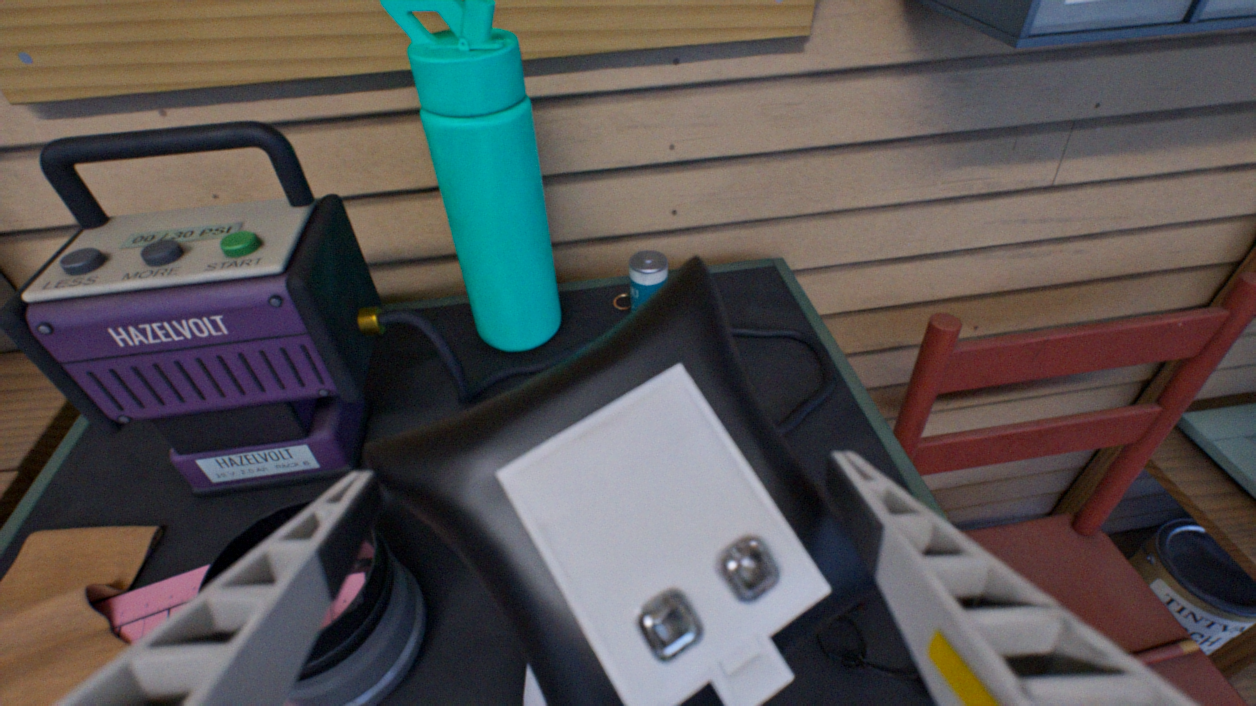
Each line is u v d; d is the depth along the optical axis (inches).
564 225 23.38
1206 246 29.56
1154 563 40.13
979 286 28.86
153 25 16.57
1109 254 28.95
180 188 20.26
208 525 16.00
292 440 15.80
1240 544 32.18
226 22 16.78
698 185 23.27
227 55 17.30
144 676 3.07
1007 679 2.76
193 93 18.50
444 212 22.40
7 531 16.09
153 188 20.14
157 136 12.68
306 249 12.98
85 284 12.00
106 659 13.26
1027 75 22.39
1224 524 33.07
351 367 14.11
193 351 12.90
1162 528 41.11
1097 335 24.91
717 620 4.15
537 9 17.74
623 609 4.10
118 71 17.15
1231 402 39.48
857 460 4.72
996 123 23.26
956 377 25.30
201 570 14.93
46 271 12.42
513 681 12.87
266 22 16.92
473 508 4.41
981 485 41.62
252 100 18.84
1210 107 24.64
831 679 12.67
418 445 4.68
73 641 13.51
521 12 17.73
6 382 21.62
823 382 18.76
